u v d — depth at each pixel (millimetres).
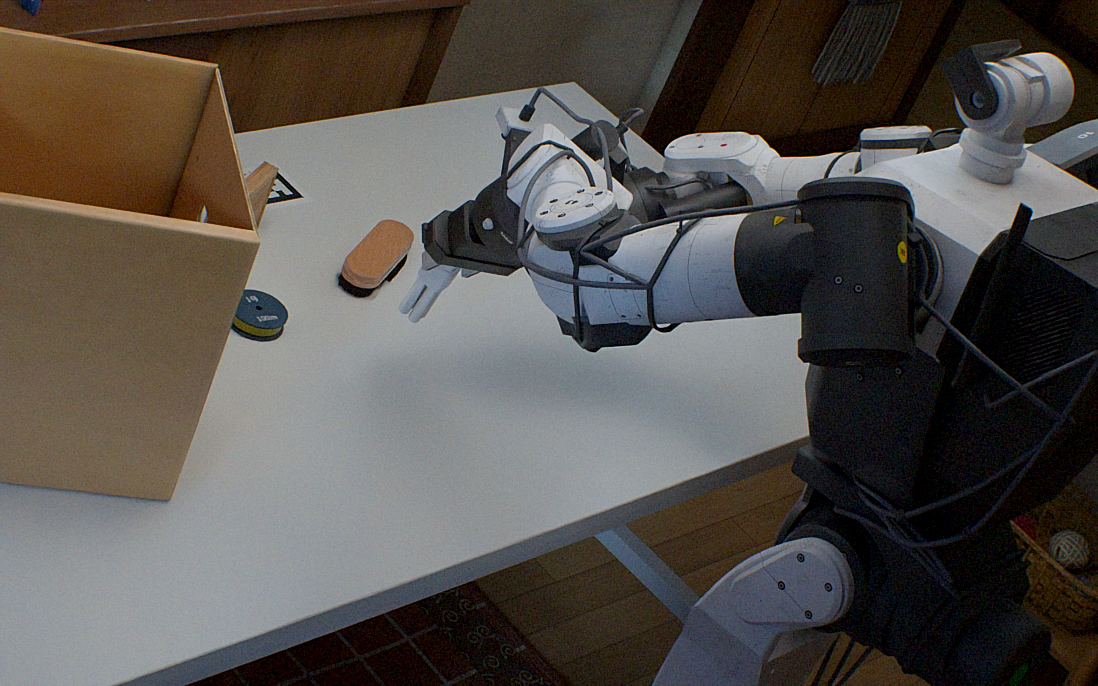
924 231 1905
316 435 2410
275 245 2677
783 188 2450
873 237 1810
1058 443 1946
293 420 2416
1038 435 1901
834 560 2106
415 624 3375
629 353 2772
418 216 2850
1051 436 1882
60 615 2047
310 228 2735
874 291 1804
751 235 1861
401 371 2564
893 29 4947
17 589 2053
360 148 2935
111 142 2293
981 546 2084
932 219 1906
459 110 3119
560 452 2550
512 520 2417
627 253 1925
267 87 3127
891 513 2035
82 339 2068
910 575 2066
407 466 2425
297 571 2222
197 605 2128
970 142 1972
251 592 2172
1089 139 2130
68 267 2013
